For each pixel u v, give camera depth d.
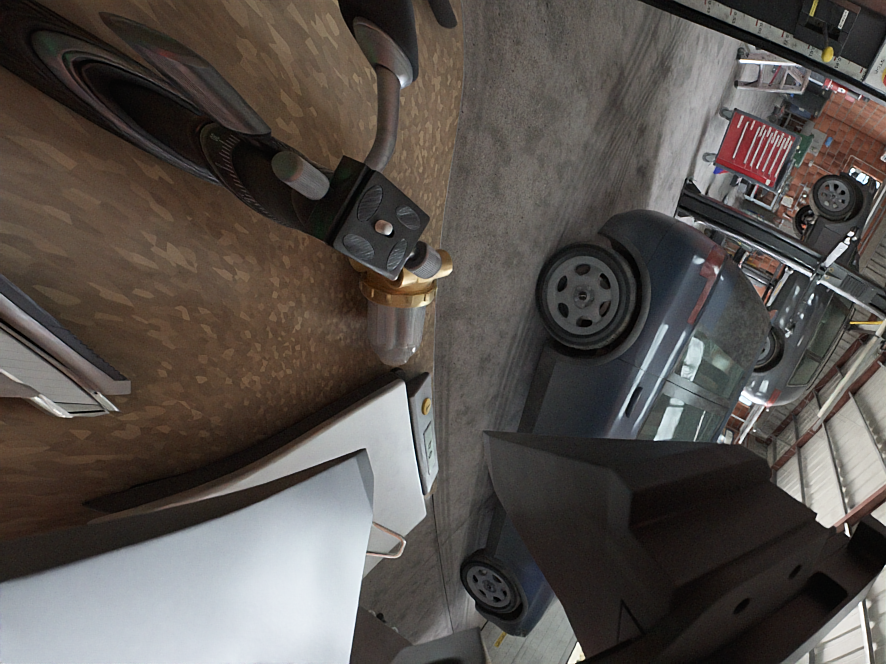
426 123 0.233
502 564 2.760
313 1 0.165
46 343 0.145
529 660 4.490
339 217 0.115
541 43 1.023
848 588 0.064
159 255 0.157
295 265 0.202
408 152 0.235
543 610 2.889
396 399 0.330
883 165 7.429
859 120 6.632
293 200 0.121
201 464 0.202
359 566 0.065
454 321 1.528
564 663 4.683
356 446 0.299
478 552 2.908
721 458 0.053
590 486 0.052
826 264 3.487
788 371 6.021
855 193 5.066
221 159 0.120
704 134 3.267
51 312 0.148
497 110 1.049
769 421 12.354
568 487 0.058
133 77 0.130
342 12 0.115
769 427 12.493
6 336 0.143
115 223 0.148
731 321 1.994
